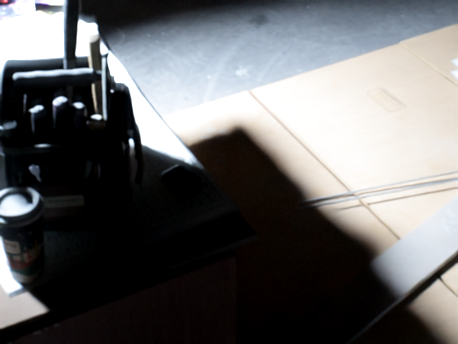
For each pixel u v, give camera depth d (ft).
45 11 8.485
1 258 5.873
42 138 5.729
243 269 8.014
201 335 6.119
